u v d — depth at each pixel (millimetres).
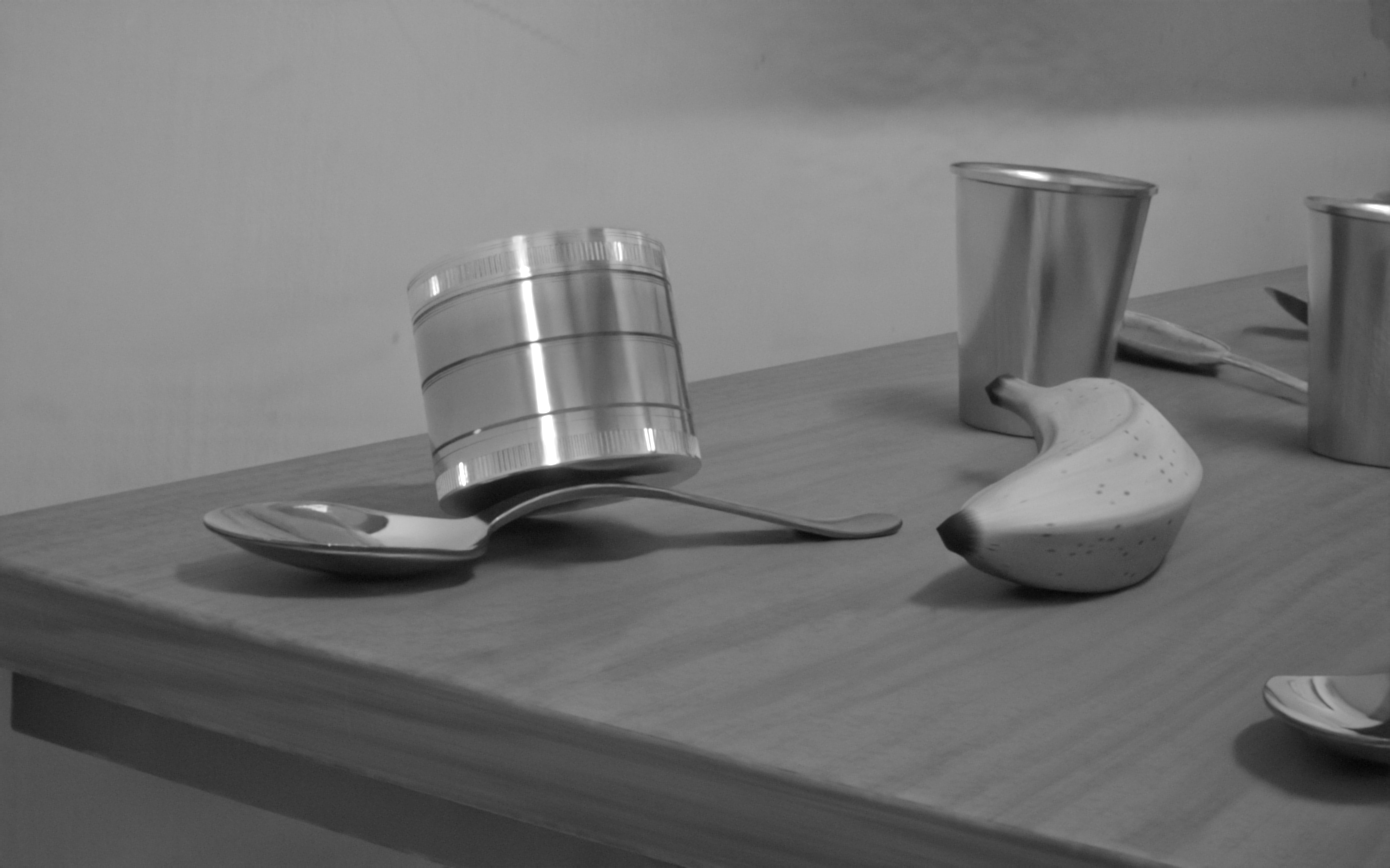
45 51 615
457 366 604
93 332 647
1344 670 569
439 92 758
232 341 695
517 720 495
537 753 494
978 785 465
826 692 517
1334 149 1569
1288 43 1455
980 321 826
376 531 596
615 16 835
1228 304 1249
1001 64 1108
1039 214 807
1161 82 1284
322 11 705
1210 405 929
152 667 540
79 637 549
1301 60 1482
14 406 626
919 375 937
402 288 759
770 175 944
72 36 622
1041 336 817
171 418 678
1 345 619
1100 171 1230
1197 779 480
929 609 592
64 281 634
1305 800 472
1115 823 450
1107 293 819
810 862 467
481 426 598
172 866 708
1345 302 825
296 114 702
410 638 529
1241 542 697
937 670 541
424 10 745
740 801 473
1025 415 736
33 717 612
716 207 913
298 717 522
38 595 554
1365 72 1604
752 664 533
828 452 773
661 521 659
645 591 586
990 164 861
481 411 599
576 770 490
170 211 664
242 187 688
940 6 1046
